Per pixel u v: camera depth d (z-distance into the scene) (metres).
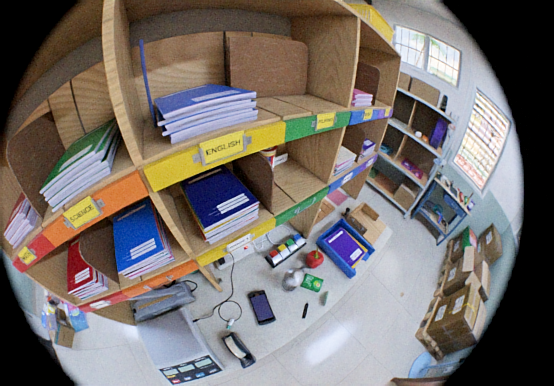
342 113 0.365
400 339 0.728
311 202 0.559
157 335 0.404
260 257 0.782
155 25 0.191
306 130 0.330
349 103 0.375
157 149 0.213
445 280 0.892
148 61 0.246
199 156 0.233
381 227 0.852
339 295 0.620
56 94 0.114
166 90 0.324
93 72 0.167
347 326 0.994
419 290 1.039
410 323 0.810
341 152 0.640
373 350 0.750
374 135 0.745
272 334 0.517
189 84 0.349
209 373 0.348
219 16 0.254
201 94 0.253
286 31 0.366
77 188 0.147
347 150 0.656
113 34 0.067
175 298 0.540
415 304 0.942
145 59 0.238
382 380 0.454
